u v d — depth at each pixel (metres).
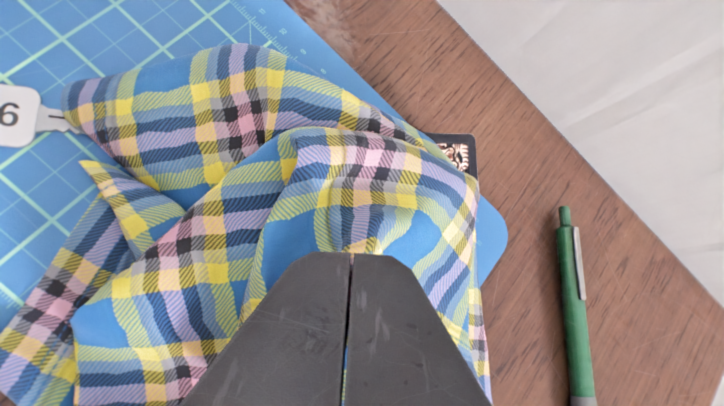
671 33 0.211
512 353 0.228
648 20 0.213
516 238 0.244
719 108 0.220
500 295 0.233
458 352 0.104
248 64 0.166
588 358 0.229
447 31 0.260
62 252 0.170
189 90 0.171
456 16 0.280
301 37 0.225
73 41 0.189
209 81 0.170
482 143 0.251
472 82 0.258
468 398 0.095
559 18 0.240
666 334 0.264
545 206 0.256
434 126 0.243
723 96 0.216
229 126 0.170
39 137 0.177
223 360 0.099
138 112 0.169
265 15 0.221
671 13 0.206
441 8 0.263
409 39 0.250
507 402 0.221
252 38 0.216
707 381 0.267
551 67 0.262
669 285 0.273
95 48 0.192
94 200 0.178
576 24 0.236
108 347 0.158
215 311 0.152
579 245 0.240
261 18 0.220
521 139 0.261
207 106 0.170
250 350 0.101
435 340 0.106
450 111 0.248
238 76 0.168
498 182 0.249
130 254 0.178
